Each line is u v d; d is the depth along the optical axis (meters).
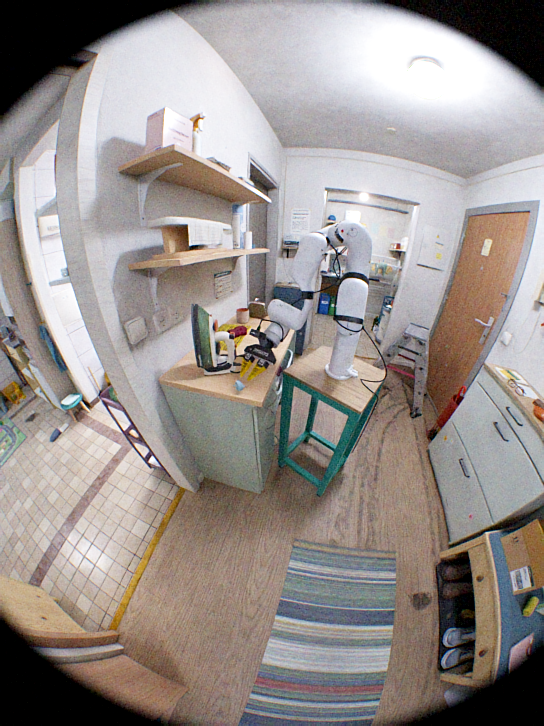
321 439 1.399
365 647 0.411
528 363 0.795
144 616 0.454
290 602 0.645
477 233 1.233
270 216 1.824
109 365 0.560
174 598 0.585
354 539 0.930
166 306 0.717
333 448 1.338
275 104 0.762
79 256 0.348
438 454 1.238
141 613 0.462
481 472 0.785
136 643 0.308
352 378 0.844
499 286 1.057
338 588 0.701
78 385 1.408
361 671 0.295
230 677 0.276
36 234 0.716
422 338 1.549
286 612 0.601
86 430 1.352
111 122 0.210
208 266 0.938
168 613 0.508
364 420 1.058
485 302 1.230
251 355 0.728
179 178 0.497
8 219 0.479
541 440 0.472
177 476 1.011
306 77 0.481
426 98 0.426
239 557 0.832
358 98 0.610
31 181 0.461
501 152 0.544
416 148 1.026
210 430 0.840
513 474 0.571
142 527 0.866
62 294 1.163
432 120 0.602
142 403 0.654
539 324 0.711
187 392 0.726
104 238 0.385
